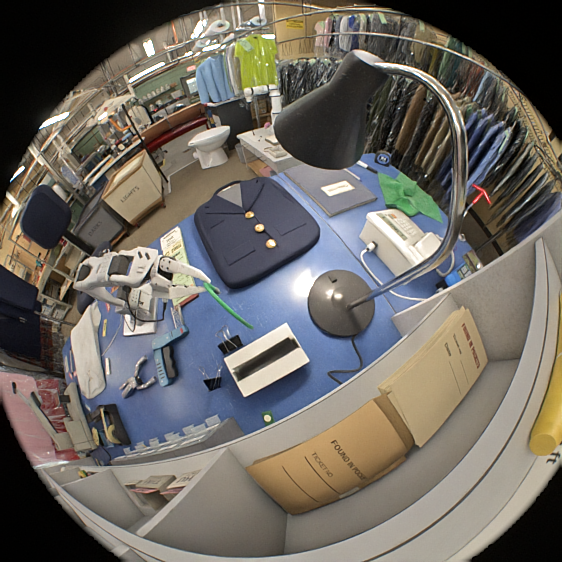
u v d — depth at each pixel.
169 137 1.460
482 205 1.365
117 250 1.557
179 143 2.478
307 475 0.112
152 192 1.367
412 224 0.430
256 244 0.401
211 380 0.309
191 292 0.259
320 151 0.152
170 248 0.450
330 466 0.114
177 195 1.746
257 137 1.251
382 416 0.127
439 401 0.132
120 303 0.266
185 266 0.241
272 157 1.096
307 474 0.113
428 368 0.144
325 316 0.373
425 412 0.130
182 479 0.111
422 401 0.134
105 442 0.249
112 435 0.235
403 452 0.115
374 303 0.384
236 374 0.331
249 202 0.437
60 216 0.268
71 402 0.244
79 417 0.232
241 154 1.714
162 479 0.111
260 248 0.398
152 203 1.489
